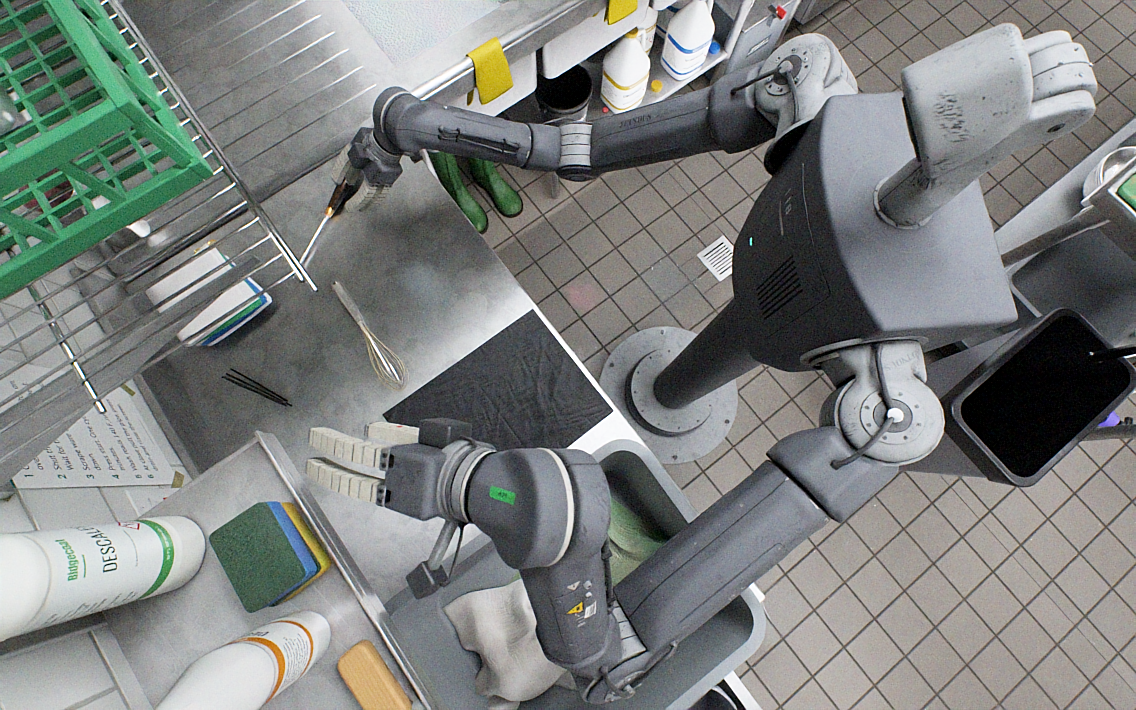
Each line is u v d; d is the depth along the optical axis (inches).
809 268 23.30
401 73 44.39
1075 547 70.37
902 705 65.69
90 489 25.56
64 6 16.11
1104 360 50.38
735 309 36.27
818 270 22.62
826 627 67.65
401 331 39.19
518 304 39.81
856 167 21.75
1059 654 67.29
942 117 14.56
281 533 19.68
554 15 45.63
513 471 14.18
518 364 38.70
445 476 15.19
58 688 18.64
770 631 67.44
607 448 30.40
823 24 89.50
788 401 74.43
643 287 78.01
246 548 19.47
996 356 52.11
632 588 23.54
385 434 19.59
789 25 86.65
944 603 68.50
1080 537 70.65
